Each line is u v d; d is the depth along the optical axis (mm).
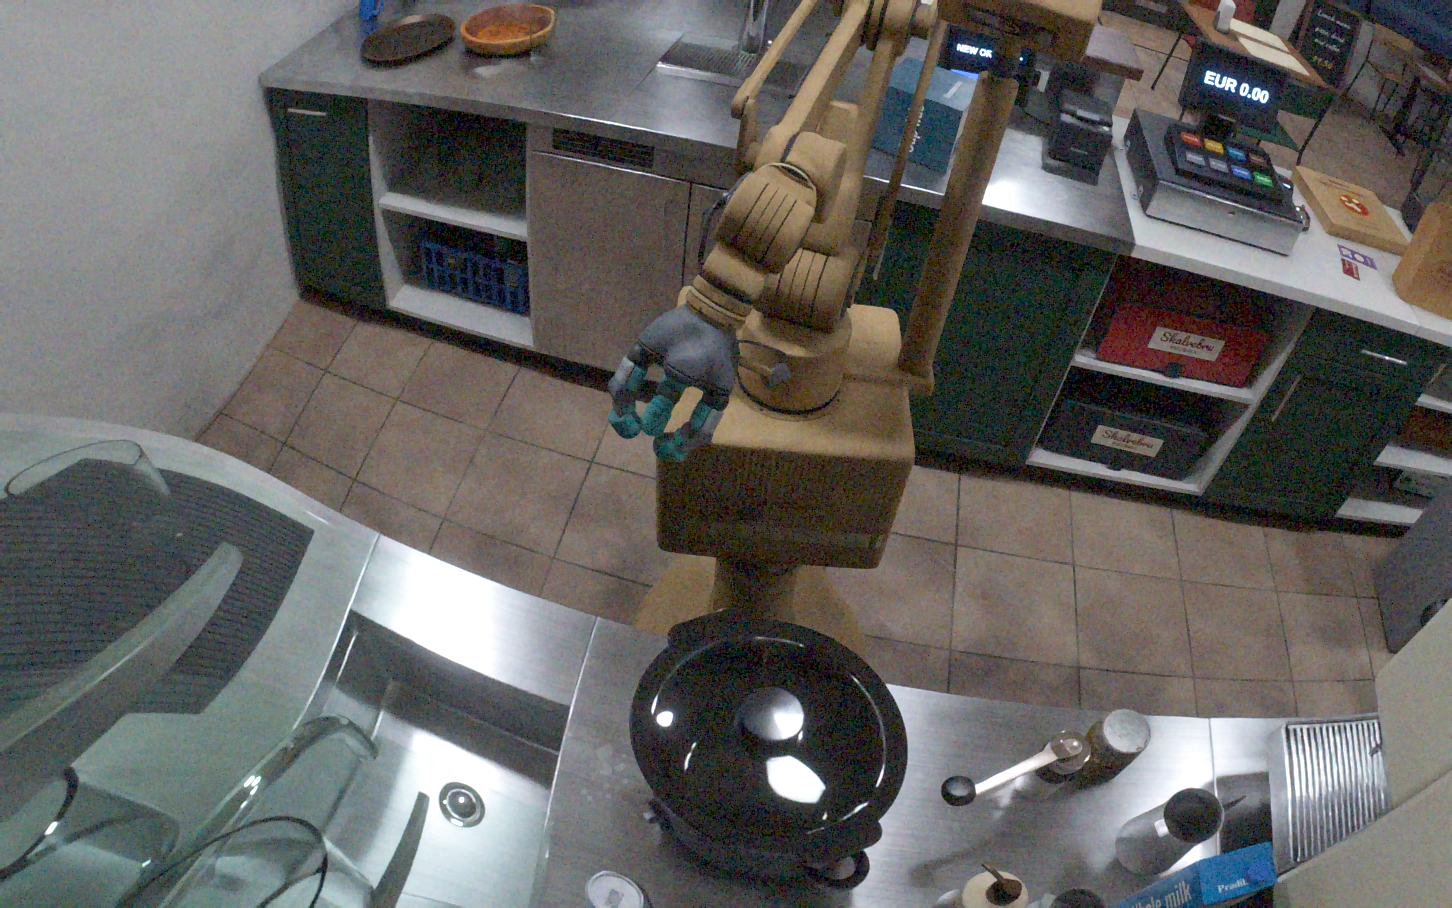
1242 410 2376
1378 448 2370
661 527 1260
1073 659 2108
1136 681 2087
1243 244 2107
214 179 1652
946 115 1916
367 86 1765
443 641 848
